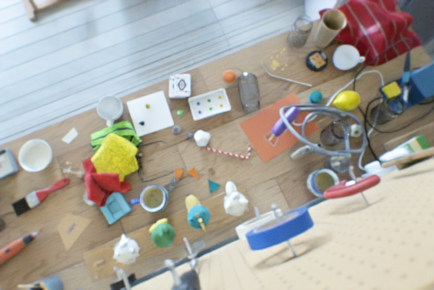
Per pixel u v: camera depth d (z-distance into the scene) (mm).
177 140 1266
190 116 1286
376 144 1260
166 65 2302
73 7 2400
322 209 872
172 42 2339
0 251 1146
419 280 246
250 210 1192
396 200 573
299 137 1098
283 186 1227
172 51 2325
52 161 1249
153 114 1280
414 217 419
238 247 847
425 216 403
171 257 1175
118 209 1203
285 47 1347
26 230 1196
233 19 2376
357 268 327
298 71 1325
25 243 1158
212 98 1297
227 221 1184
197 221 1044
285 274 416
